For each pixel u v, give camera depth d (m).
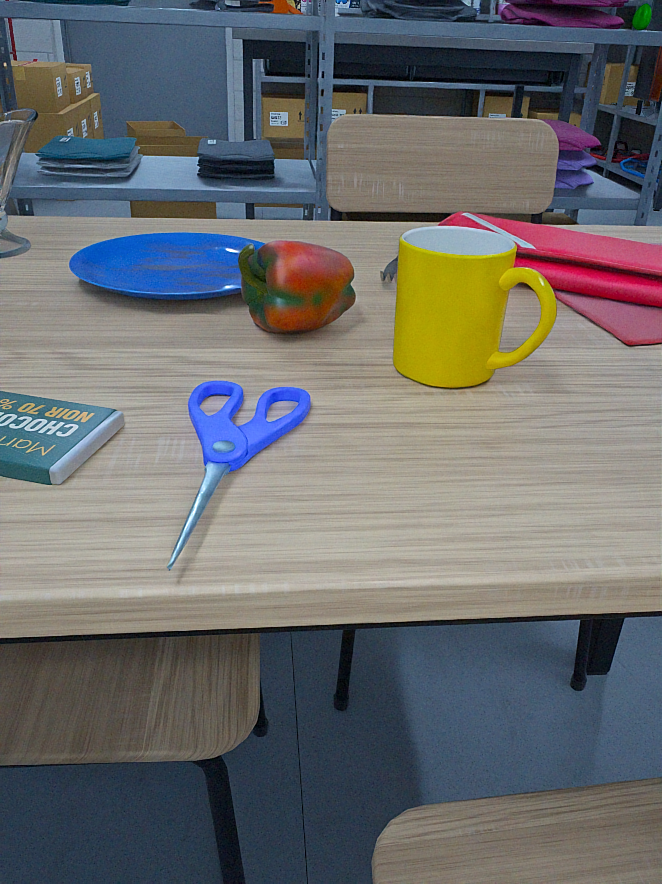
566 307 0.705
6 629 0.342
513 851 0.548
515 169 1.276
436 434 0.480
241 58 5.724
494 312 0.518
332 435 0.474
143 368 0.549
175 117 6.095
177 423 0.479
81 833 1.021
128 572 0.352
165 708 0.647
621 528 0.399
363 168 1.241
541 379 0.561
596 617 0.446
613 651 1.279
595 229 0.978
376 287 0.734
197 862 0.993
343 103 5.536
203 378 0.539
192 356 0.572
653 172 2.052
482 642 1.365
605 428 0.497
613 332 0.644
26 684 0.663
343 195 1.253
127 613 0.345
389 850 0.545
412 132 1.231
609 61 5.998
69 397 0.504
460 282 0.498
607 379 0.565
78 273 0.674
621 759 1.159
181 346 0.587
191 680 0.675
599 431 0.493
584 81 6.052
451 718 1.214
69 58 5.794
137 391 0.516
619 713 1.237
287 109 5.498
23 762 0.603
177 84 5.982
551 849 0.550
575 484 0.435
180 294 0.634
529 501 0.417
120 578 0.348
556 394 0.539
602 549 0.382
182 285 0.696
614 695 1.270
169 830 1.030
